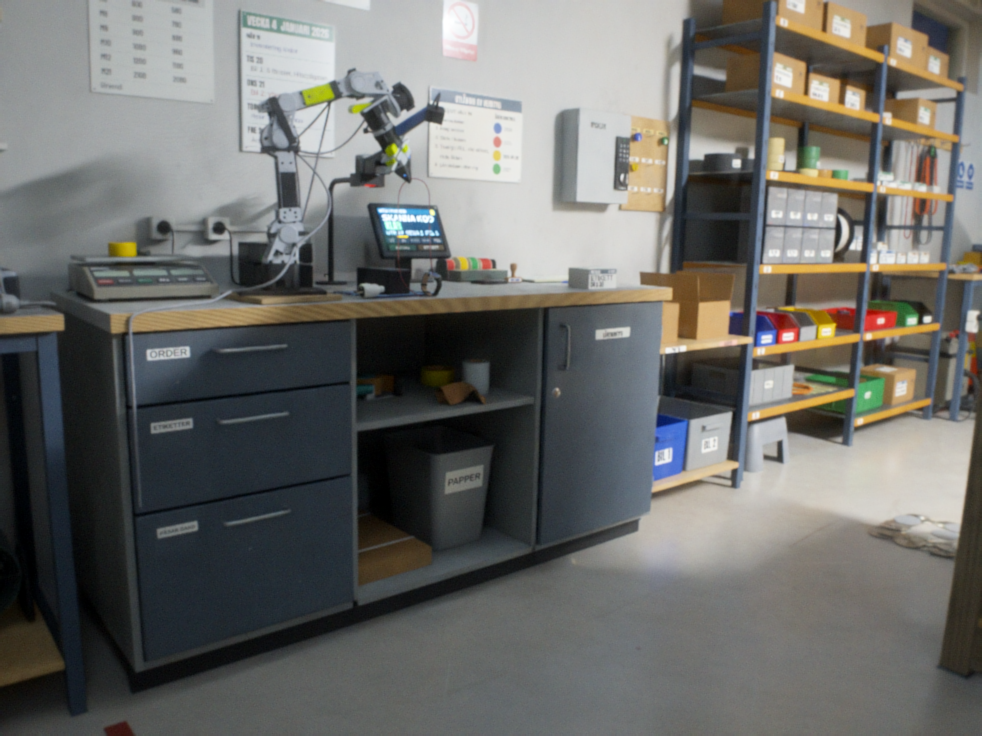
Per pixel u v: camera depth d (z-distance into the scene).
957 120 4.516
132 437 1.678
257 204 2.428
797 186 4.243
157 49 2.174
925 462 3.894
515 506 2.556
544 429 2.451
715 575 2.558
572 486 2.566
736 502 3.265
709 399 3.730
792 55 3.912
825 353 4.761
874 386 4.402
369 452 2.792
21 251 2.041
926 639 2.152
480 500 2.515
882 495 3.380
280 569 1.947
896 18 4.756
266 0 2.347
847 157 4.601
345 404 1.996
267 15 2.346
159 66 2.184
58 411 1.621
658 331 2.724
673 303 3.113
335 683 1.900
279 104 1.862
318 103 1.915
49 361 1.596
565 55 3.119
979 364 6.447
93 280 1.811
